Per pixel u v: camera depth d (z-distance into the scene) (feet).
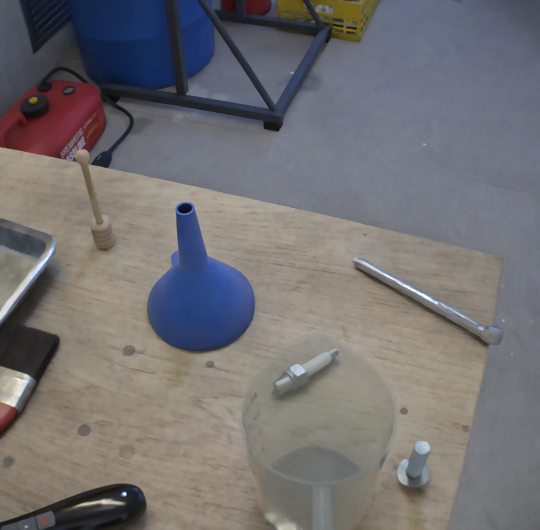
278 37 8.083
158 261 2.075
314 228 2.130
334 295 1.963
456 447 1.641
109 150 6.695
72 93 6.620
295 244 2.092
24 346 1.849
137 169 6.640
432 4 8.564
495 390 4.911
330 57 7.751
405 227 5.989
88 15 6.803
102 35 6.925
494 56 7.723
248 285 1.948
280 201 6.258
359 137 6.793
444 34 8.052
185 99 7.017
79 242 2.142
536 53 7.778
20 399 1.742
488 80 7.396
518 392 4.885
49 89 6.688
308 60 7.388
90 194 1.971
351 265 2.030
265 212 2.184
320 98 7.236
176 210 1.665
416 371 1.789
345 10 7.687
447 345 1.835
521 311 5.351
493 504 4.346
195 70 7.539
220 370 1.823
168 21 6.400
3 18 6.799
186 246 1.725
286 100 6.920
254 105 7.203
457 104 7.108
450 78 7.426
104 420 1.739
